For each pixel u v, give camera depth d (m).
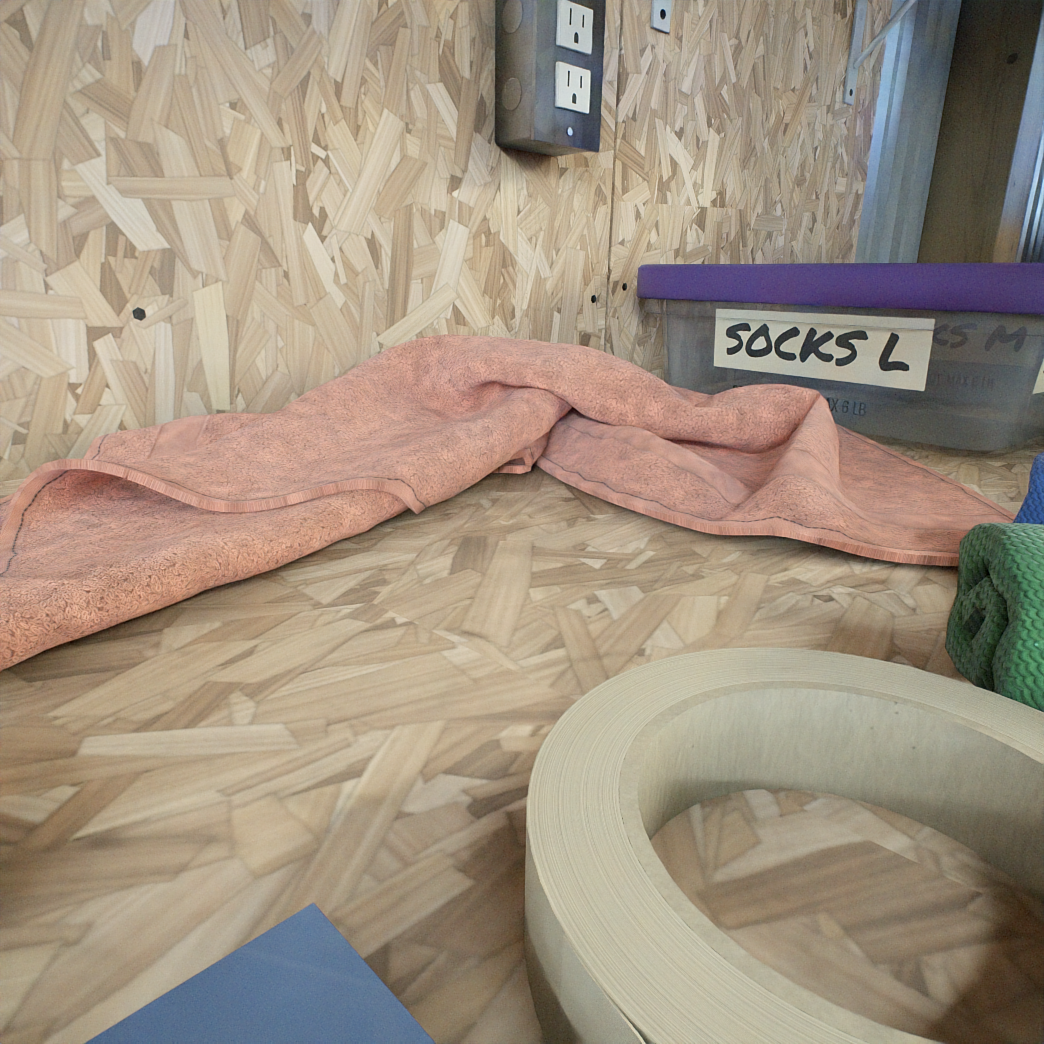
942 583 0.274
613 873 0.104
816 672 0.159
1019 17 1.308
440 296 0.565
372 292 0.525
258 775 0.162
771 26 0.768
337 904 0.129
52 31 0.369
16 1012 0.109
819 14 0.822
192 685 0.196
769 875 0.137
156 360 0.438
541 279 0.632
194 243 0.437
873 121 0.964
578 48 0.534
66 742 0.172
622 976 0.089
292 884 0.133
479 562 0.286
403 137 0.513
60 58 0.374
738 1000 0.086
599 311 0.691
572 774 0.125
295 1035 0.086
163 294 0.432
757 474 0.401
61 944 0.120
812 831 0.148
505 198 0.586
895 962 0.120
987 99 1.365
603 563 0.287
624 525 0.333
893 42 1.230
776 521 0.303
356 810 0.152
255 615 0.237
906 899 0.132
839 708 0.153
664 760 0.142
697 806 0.155
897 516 0.335
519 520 0.337
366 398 0.418
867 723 0.152
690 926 0.096
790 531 0.297
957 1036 0.108
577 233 0.648
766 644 0.225
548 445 0.448
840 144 0.920
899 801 0.153
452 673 0.205
